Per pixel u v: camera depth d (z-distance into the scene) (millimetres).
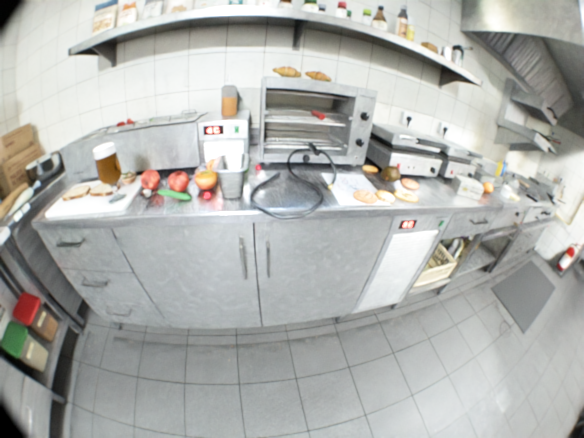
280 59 904
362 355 1035
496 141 1437
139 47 654
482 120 1318
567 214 1427
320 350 1056
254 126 1090
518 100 1034
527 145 1320
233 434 606
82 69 566
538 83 980
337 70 988
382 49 937
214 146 755
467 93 1158
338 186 774
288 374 922
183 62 790
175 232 582
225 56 833
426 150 920
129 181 629
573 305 1029
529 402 480
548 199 1395
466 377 826
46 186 591
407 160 888
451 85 1111
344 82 1035
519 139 1173
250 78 933
